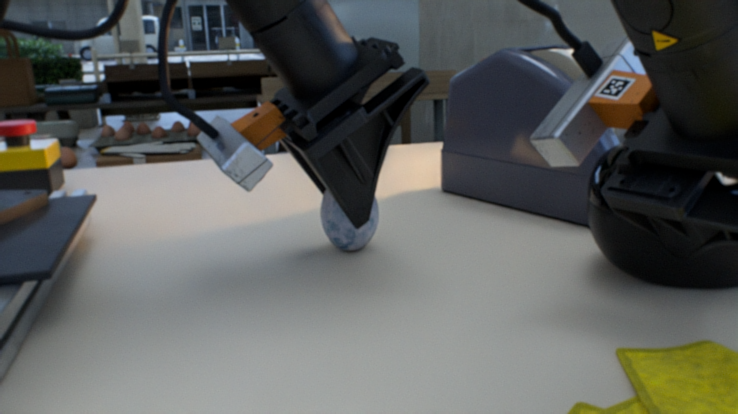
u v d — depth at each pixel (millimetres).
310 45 429
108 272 484
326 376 331
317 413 299
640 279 431
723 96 293
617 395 307
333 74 441
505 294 425
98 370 343
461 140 653
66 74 7316
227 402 310
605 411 288
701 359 326
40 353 363
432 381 324
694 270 411
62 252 422
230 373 336
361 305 414
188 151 1684
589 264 474
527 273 460
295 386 323
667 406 290
